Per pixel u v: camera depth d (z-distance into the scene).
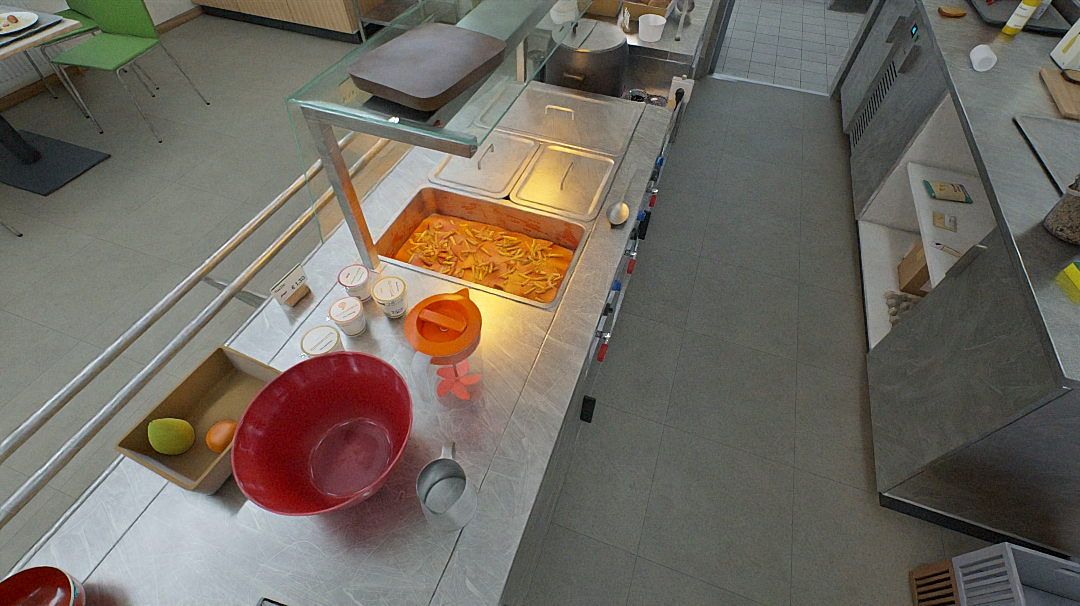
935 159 2.201
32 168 2.824
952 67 1.992
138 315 2.197
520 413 0.970
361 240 1.119
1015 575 1.224
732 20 4.481
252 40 3.985
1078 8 2.239
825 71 3.878
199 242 2.500
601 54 1.784
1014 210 1.414
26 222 2.563
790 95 3.618
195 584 0.770
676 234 2.624
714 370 2.086
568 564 1.599
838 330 2.238
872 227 2.507
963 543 1.669
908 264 2.228
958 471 1.425
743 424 1.930
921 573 1.542
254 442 0.808
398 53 0.921
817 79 3.789
